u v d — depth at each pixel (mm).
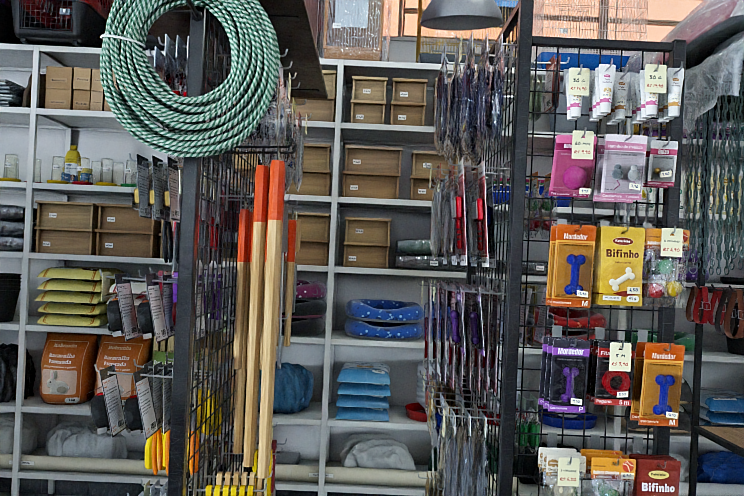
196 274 1528
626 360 1555
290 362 3632
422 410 3383
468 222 1906
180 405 1420
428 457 3631
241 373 1771
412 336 3263
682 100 1691
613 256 1567
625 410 3304
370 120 3275
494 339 1841
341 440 3630
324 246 3266
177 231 1710
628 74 1628
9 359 3341
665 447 1683
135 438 3625
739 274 3647
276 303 1490
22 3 3139
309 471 3240
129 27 1360
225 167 1749
